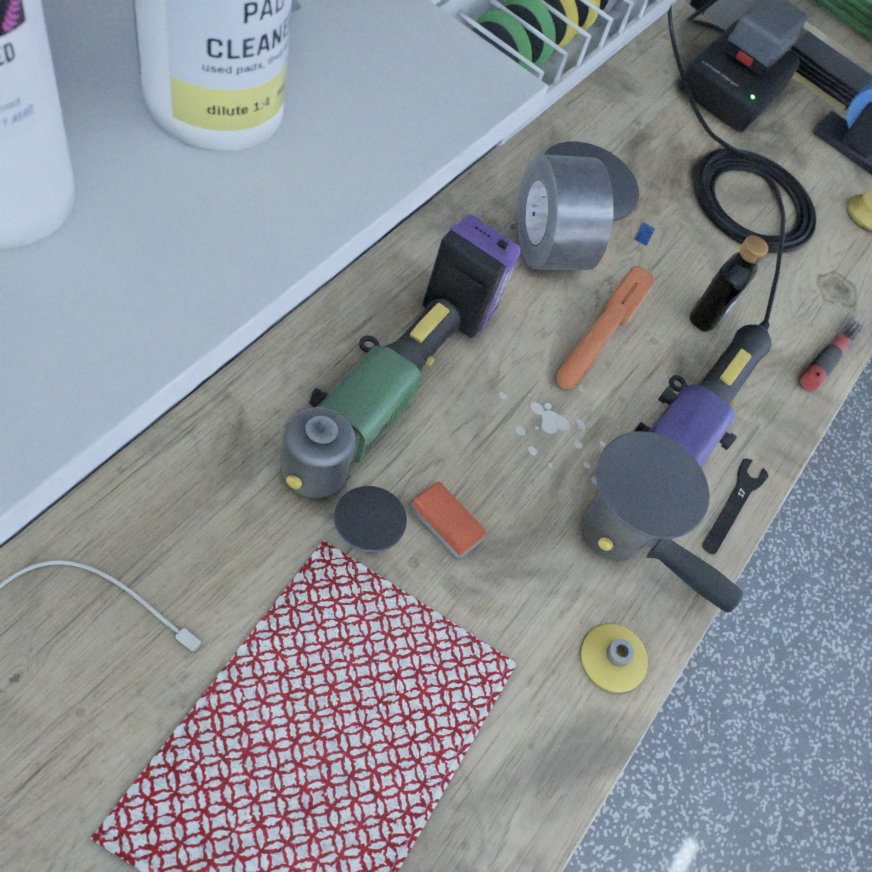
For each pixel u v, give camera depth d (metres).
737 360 1.118
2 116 0.361
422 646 0.913
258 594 0.895
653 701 0.960
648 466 0.943
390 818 0.830
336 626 0.898
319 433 0.891
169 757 0.803
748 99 1.406
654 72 1.461
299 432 0.894
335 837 0.810
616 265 1.239
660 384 1.164
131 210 0.449
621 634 0.975
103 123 0.469
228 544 0.910
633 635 0.981
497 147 1.280
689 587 1.037
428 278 1.137
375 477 0.990
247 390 0.995
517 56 0.957
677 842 1.830
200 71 0.436
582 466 1.072
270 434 0.978
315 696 0.861
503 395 1.087
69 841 0.756
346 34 0.551
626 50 1.467
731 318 1.254
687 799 1.877
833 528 2.312
